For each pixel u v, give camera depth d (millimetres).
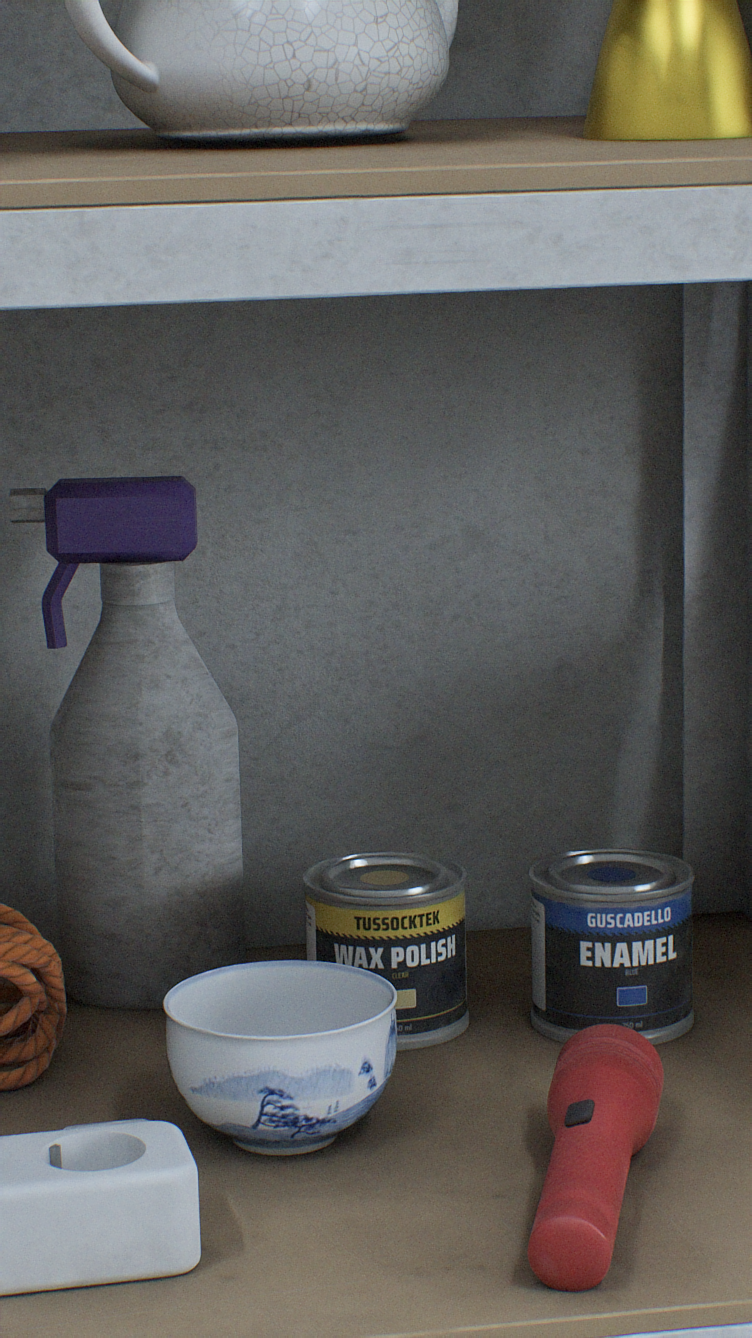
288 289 922
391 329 1403
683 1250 1069
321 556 1421
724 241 943
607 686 1460
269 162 978
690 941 1295
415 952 1276
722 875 1468
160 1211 1047
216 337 1390
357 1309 1026
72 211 906
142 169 951
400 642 1437
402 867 1323
